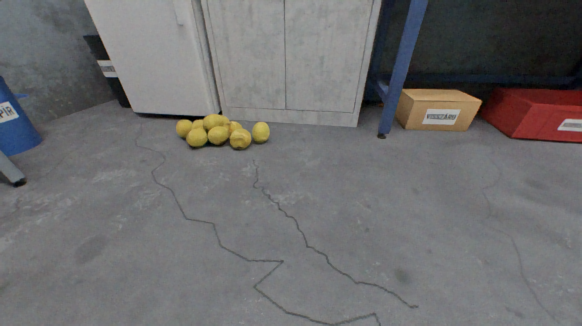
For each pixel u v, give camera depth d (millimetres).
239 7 952
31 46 1228
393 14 1253
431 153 903
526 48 1214
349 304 423
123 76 1193
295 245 540
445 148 936
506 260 493
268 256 516
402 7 1227
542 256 499
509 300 422
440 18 1219
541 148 917
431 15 1220
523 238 541
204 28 1068
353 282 459
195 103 1193
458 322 393
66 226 611
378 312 410
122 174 826
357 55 961
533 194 677
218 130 945
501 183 726
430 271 475
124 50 1104
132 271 492
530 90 1100
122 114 1420
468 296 430
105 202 693
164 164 880
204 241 557
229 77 1145
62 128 1237
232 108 1247
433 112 1044
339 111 1123
